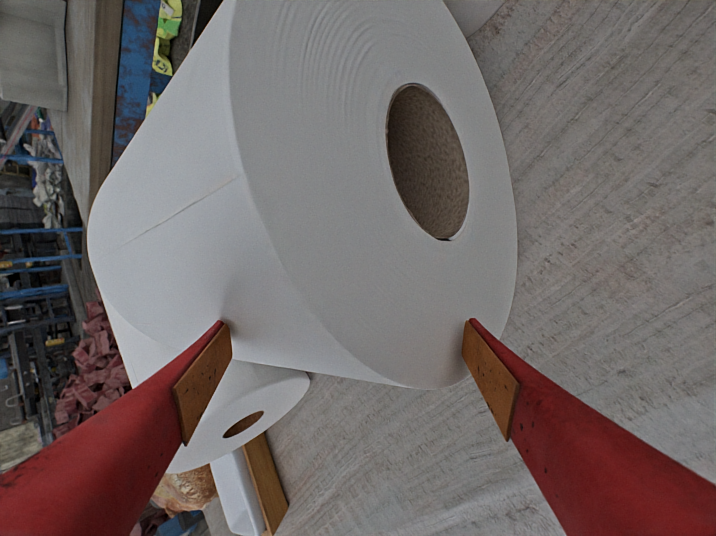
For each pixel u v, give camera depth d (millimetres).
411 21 135
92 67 333
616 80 160
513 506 219
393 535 299
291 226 82
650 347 163
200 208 93
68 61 405
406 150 170
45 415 5615
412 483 276
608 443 67
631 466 62
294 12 91
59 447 66
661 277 157
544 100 181
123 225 146
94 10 304
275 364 150
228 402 257
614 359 173
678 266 153
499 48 193
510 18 187
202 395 101
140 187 124
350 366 100
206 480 500
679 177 149
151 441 77
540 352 197
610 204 167
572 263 181
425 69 139
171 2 2199
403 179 180
